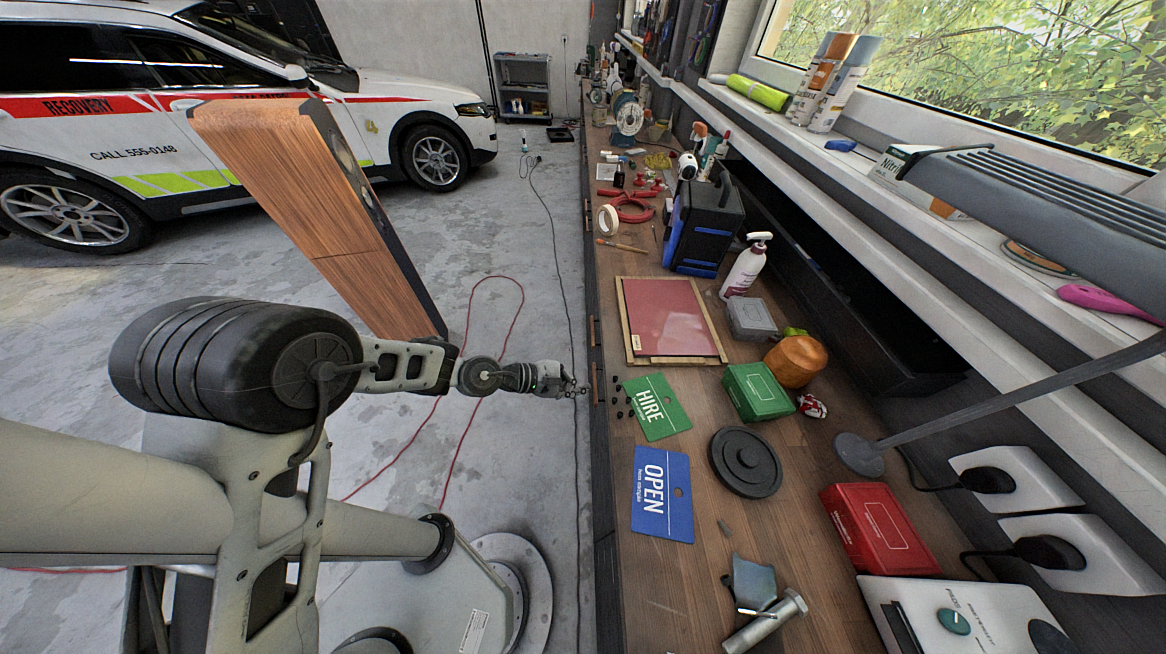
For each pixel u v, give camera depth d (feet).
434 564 1.533
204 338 0.581
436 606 1.445
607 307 2.706
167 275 7.217
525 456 4.732
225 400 0.568
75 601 3.432
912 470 1.817
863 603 1.411
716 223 2.602
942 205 1.756
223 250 7.975
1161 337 0.885
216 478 0.599
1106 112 8.474
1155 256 0.537
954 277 1.681
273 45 9.525
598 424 3.315
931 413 1.784
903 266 1.834
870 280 2.150
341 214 3.489
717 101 4.490
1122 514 1.163
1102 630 1.205
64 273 7.109
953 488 1.536
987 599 1.134
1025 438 1.413
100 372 5.399
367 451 4.679
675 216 2.800
